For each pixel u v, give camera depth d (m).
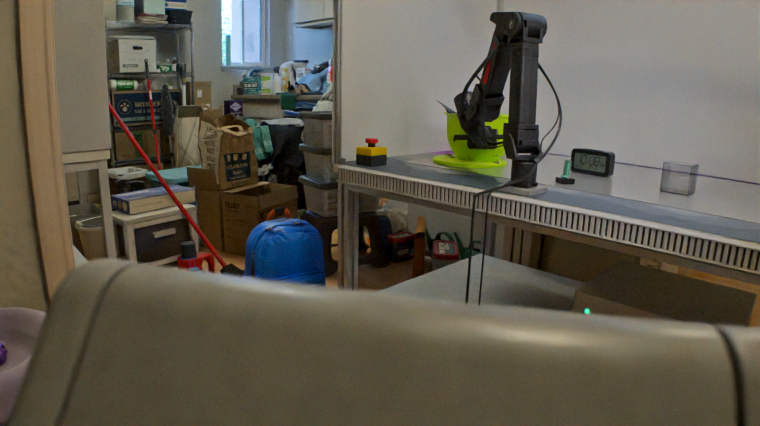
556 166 1.605
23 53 0.763
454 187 1.221
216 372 0.189
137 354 0.198
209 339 0.196
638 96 1.701
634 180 1.380
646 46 1.644
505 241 2.322
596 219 0.971
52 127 0.829
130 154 4.040
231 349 0.192
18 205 0.820
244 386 0.184
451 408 0.168
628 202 1.083
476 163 1.534
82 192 4.151
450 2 1.819
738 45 1.420
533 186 1.168
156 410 0.186
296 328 0.192
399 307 0.195
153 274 0.223
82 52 1.447
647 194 1.173
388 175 1.376
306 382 0.181
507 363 0.171
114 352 0.201
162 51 4.410
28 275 0.853
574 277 2.196
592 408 0.159
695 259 0.836
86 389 0.195
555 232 1.082
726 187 1.329
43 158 0.826
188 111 3.950
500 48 1.156
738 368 0.157
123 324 0.206
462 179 1.319
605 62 1.766
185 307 0.205
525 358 0.171
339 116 1.535
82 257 2.130
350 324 0.190
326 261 2.631
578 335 0.174
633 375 0.161
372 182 1.418
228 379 0.187
